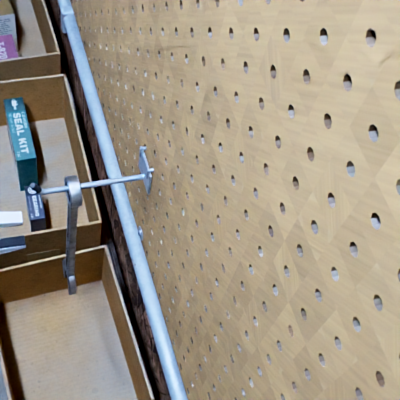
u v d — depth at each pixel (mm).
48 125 1186
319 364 354
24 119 1076
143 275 801
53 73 1165
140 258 812
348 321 314
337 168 297
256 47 356
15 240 614
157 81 561
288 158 344
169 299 670
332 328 331
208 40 425
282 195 359
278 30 328
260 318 427
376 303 289
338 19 274
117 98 734
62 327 1009
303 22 302
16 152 1044
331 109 293
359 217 287
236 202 431
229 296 481
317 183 318
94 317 1023
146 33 567
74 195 641
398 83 245
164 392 932
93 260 986
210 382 576
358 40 263
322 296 335
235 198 431
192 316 594
